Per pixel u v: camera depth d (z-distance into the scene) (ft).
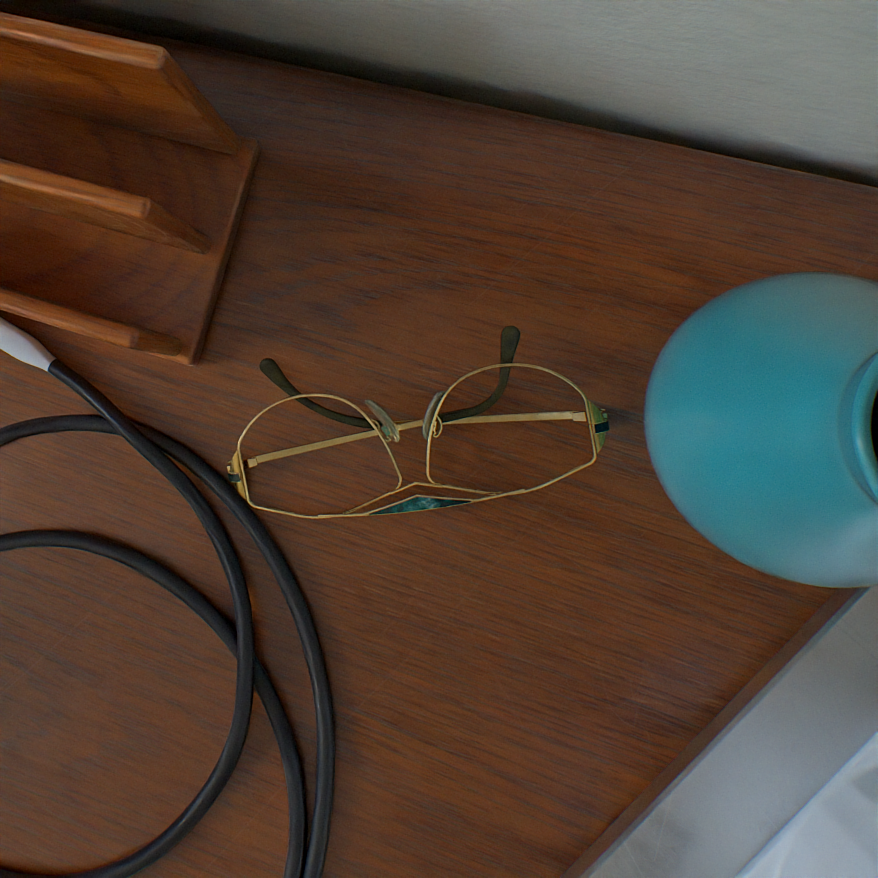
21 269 1.347
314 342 1.278
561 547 1.175
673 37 0.995
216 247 1.285
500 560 1.189
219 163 1.300
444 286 1.249
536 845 1.138
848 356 0.719
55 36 0.983
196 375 1.309
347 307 1.274
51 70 1.099
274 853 1.205
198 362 1.311
